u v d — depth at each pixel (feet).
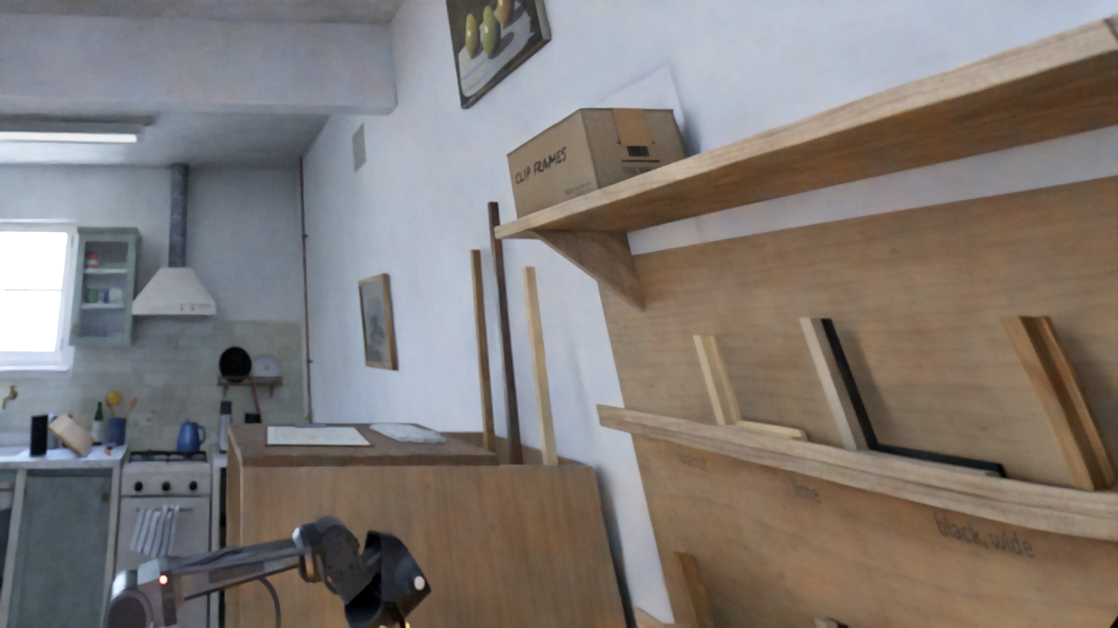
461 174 6.444
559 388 4.632
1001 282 2.119
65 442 12.581
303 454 4.044
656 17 3.757
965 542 2.207
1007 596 2.088
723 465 3.155
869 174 2.501
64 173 16.501
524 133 5.231
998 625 2.107
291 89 8.572
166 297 14.205
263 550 2.880
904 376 2.388
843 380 2.493
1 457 13.653
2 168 16.464
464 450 4.218
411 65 8.063
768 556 2.921
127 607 2.694
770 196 2.908
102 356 14.823
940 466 2.148
